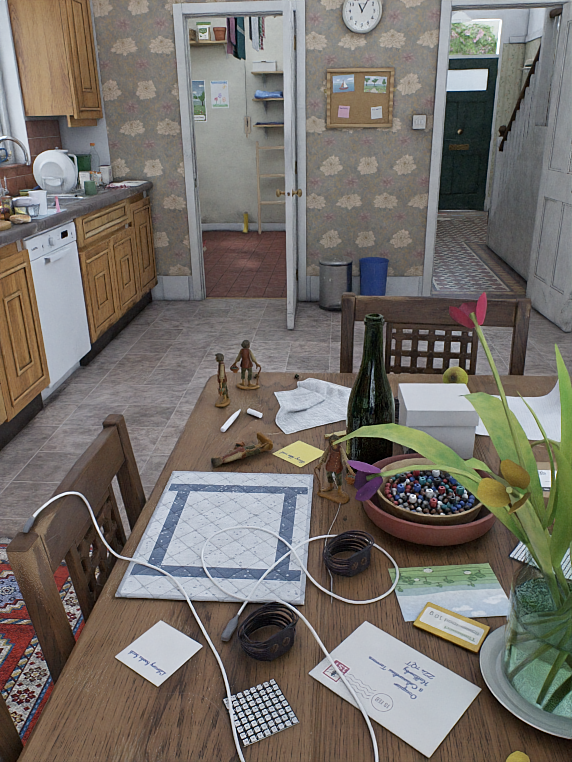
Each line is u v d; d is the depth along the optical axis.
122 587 0.898
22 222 2.964
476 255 6.605
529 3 4.217
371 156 4.652
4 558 2.154
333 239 4.901
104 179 4.683
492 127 9.110
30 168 4.307
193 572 0.926
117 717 0.708
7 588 2.015
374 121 4.551
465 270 5.987
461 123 9.121
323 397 1.486
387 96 4.483
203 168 7.973
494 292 5.242
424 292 4.988
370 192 4.748
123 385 3.546
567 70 4.177
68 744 0.680
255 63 7.273
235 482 1.151
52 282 3.257
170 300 5.169
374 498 1.072
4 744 0.710
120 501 2.473
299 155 4.674
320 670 0.762
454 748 0.668
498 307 1.712
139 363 3.859
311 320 4.610
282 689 0.740
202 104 7.691
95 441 1.069
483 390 1.524
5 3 3.967
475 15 8.602
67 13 4.032
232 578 0.912
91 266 3.739
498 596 0.874
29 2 3.977
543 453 1.241
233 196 8.075
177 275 5.104
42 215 3.211
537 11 8.195
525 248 5.637
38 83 4.152
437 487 1.044
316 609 0.859
